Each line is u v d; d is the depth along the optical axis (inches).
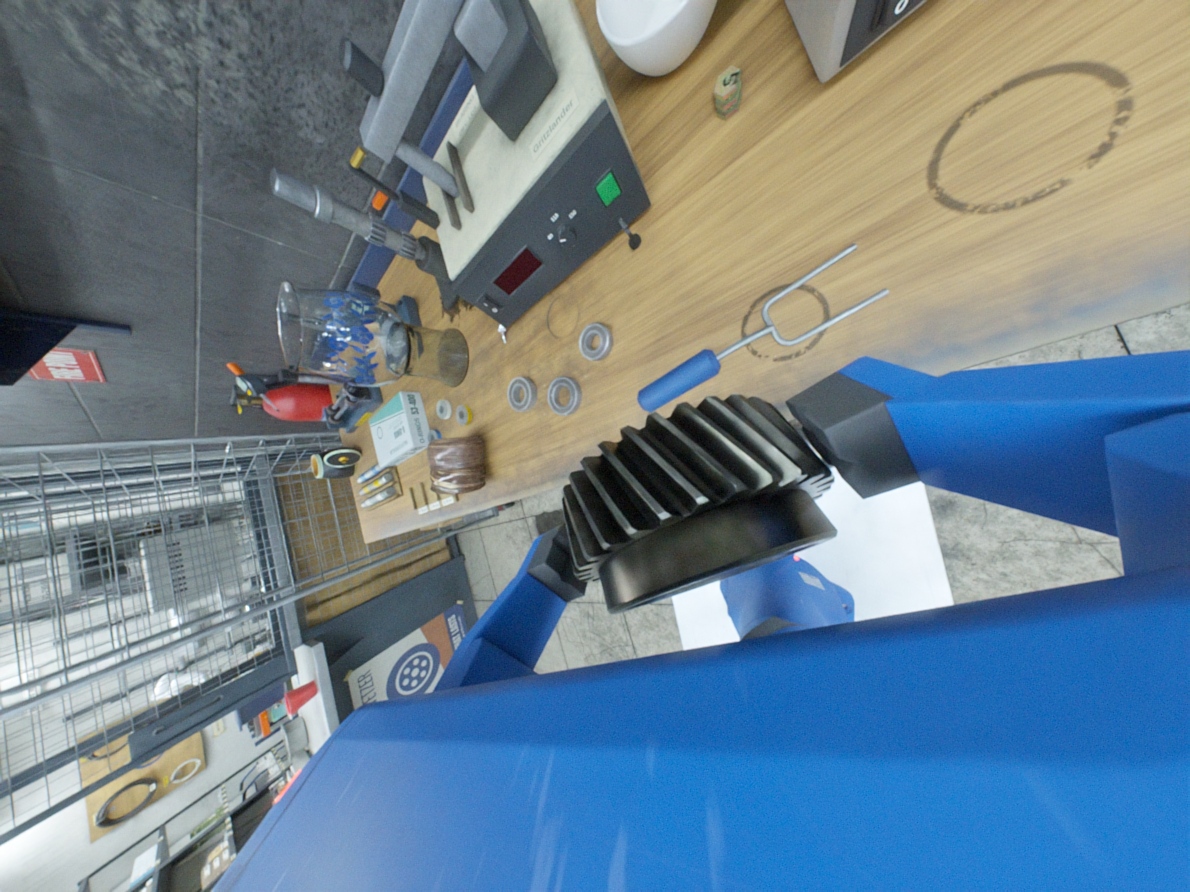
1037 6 7.19
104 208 17.67
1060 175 7.23
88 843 105.68
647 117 12.67
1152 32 6.43
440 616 79.49
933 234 8.47
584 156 10.79
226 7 12.72
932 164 8.34
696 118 11.61
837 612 13.15
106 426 37.38
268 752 142.81
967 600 32.13
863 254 9.32
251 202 19.66
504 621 2.80
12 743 100.85
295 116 16.49
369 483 33.11
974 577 31.69
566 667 68.83
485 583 84.43
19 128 14.02
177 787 121.14
